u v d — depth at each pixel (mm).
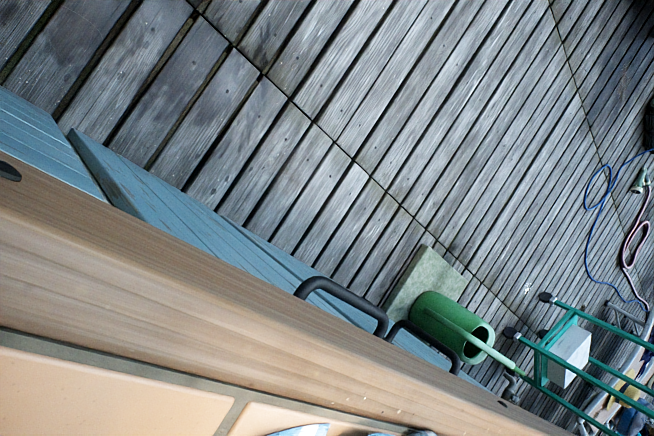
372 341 210
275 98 1079
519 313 2399
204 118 991
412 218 1575
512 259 2128
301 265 1062
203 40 932
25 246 77
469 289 1981
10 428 87
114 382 97
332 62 1140
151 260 103
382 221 1469
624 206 2812
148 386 103
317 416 147
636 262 3384
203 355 108
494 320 2242
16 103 599
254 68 1020
